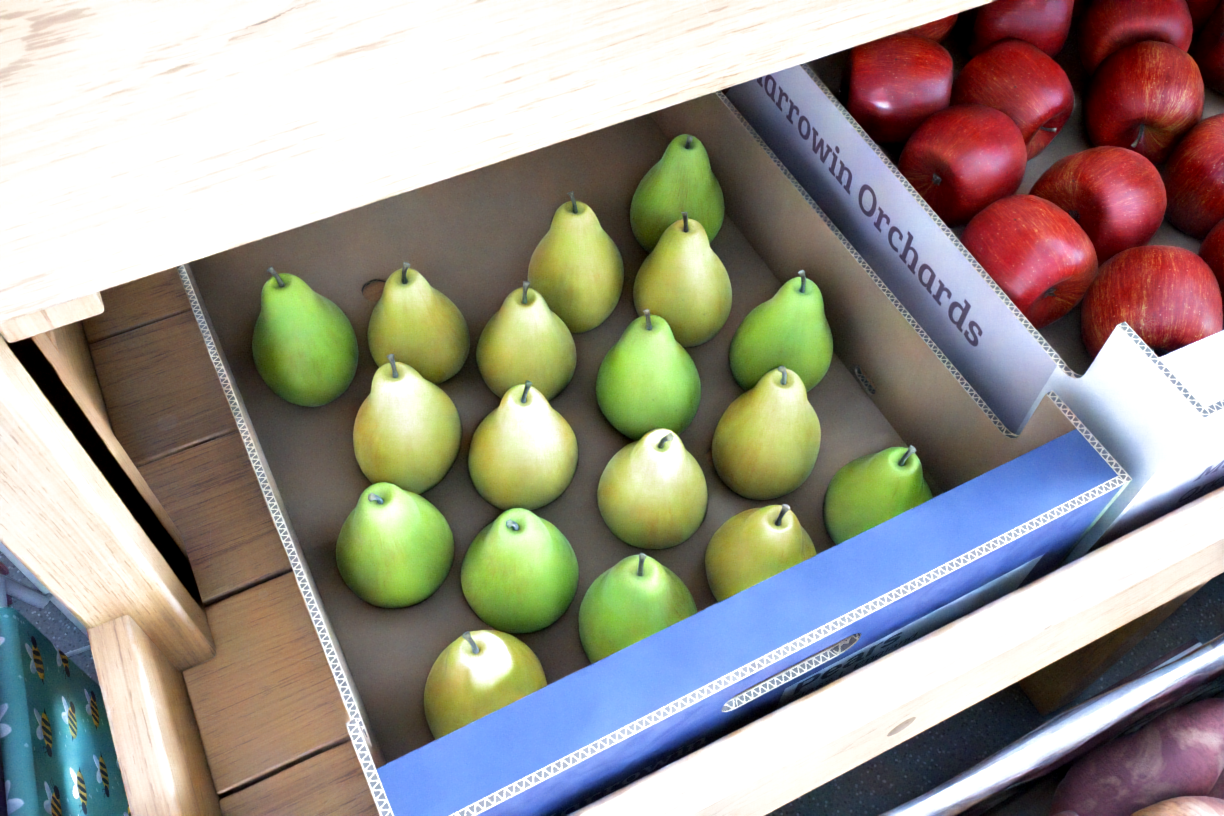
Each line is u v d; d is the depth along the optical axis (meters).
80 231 0.340
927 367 0.675
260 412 0.740
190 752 0.583
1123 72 0.719
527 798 0.474
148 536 0.573
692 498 0.642
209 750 0.616
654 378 0.674
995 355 0.647
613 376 0.686
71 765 0.710
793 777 0.549
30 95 0.299
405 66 0.348
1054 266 0.618
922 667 0.537
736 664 0.494
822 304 0.691
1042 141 0.740
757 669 0.493
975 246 0.644
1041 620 0.552
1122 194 0.645
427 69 0.353
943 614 0.588
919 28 0.763
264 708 0.630
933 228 0.660
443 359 0.717
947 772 1.106
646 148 0.890
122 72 0.306
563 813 0.527
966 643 0.544
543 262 0.740
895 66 0.710
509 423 0.634
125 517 0.532
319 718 0.628
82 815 0.700
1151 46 0.722
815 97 0.732
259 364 0.710
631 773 0.530
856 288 0.716
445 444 0.672
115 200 0.337
